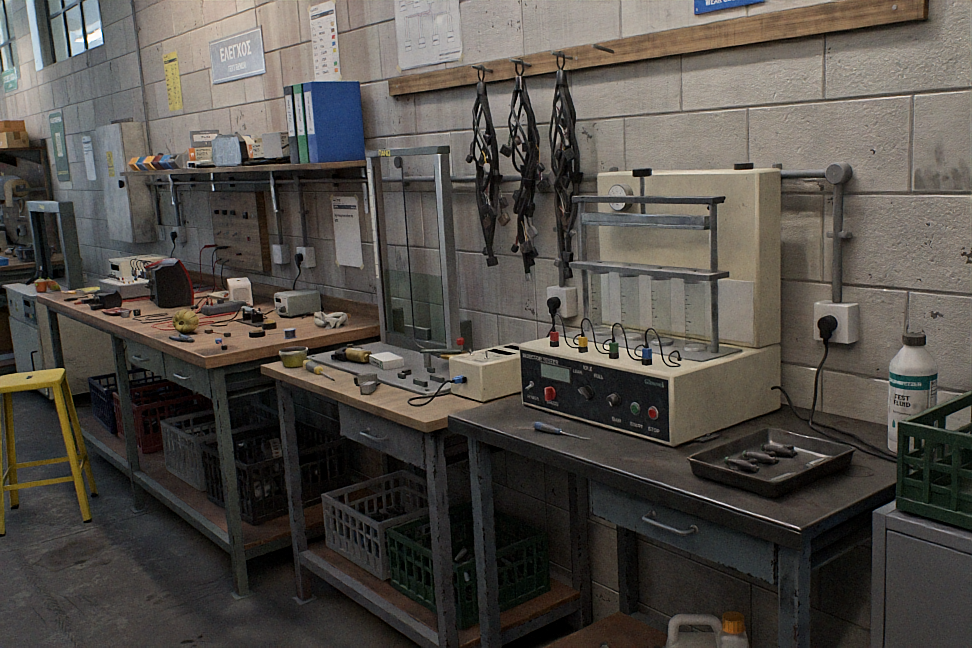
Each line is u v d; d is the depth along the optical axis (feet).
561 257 8.732
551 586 9.544
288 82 13.015
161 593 11.258
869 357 6.705
